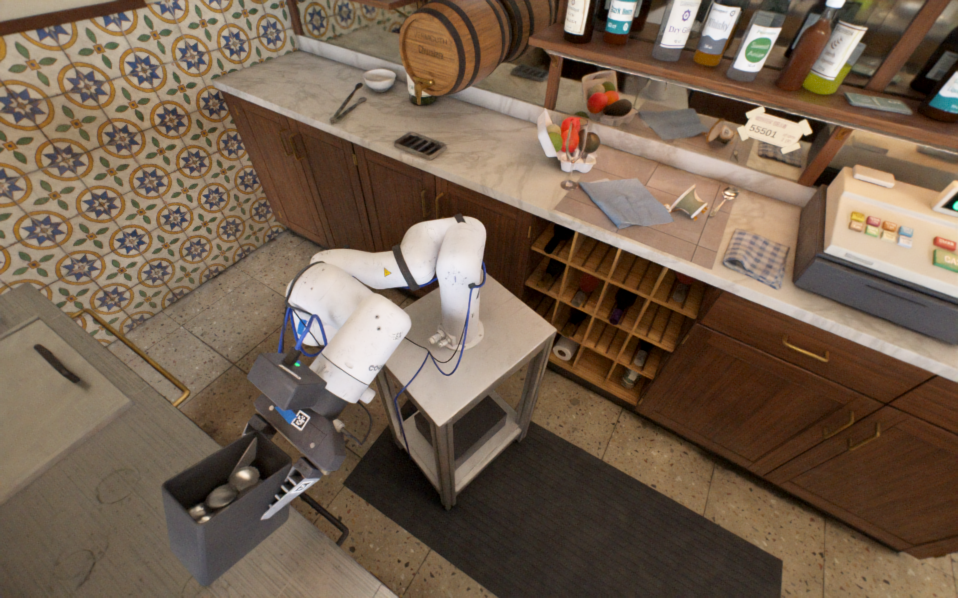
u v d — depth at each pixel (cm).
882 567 141.4
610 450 165.0
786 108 101.6
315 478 47.9
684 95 129.9
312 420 48.7
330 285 54.1
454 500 142.5
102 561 60.4
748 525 148.5
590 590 133.0
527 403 138.3
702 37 109.5
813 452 130.2
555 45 120.8
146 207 177.7
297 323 78.1
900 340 95.5
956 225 97.0
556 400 178.9
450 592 131.5
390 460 158.4
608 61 115.9
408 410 172.6
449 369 100.1
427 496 150.2
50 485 67.0
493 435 150.8
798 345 109.6
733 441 147.4
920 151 108.7
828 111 97.2
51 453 69.3
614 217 119.3
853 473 127.1
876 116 94.5
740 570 138.5
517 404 176.9
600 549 141.0
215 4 168.3
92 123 150.8
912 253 94.6
